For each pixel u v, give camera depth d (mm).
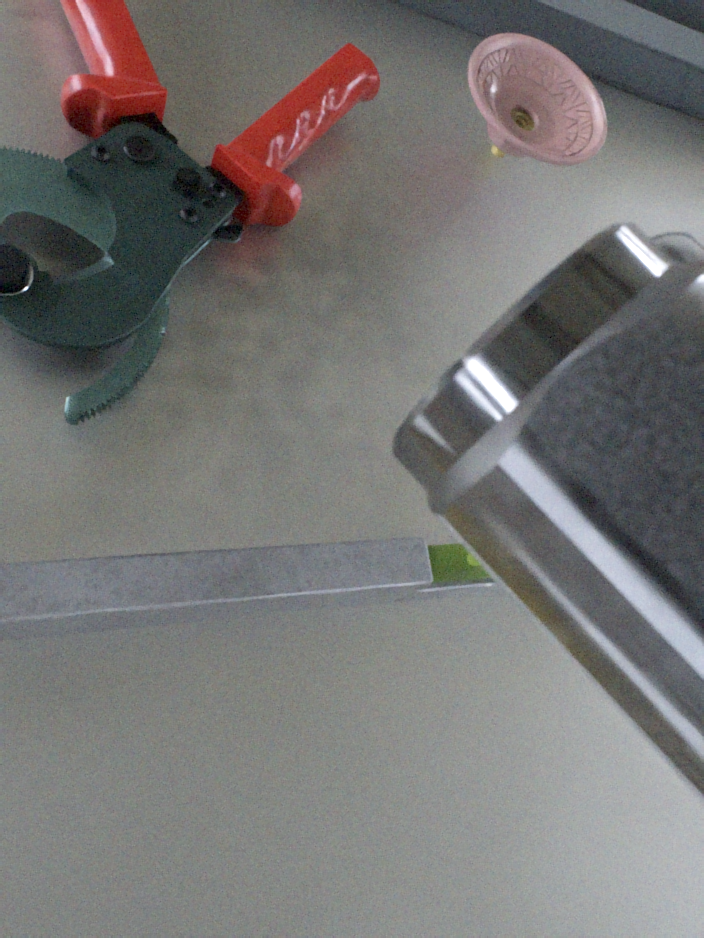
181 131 445
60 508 348
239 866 323
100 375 376
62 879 300
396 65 529
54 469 353
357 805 349
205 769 332
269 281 430
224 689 346
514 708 393
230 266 425
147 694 334
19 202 371
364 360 435
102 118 402
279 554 324
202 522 369
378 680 373
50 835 303
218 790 331
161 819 319
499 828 369
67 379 370
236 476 383
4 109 408
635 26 578
